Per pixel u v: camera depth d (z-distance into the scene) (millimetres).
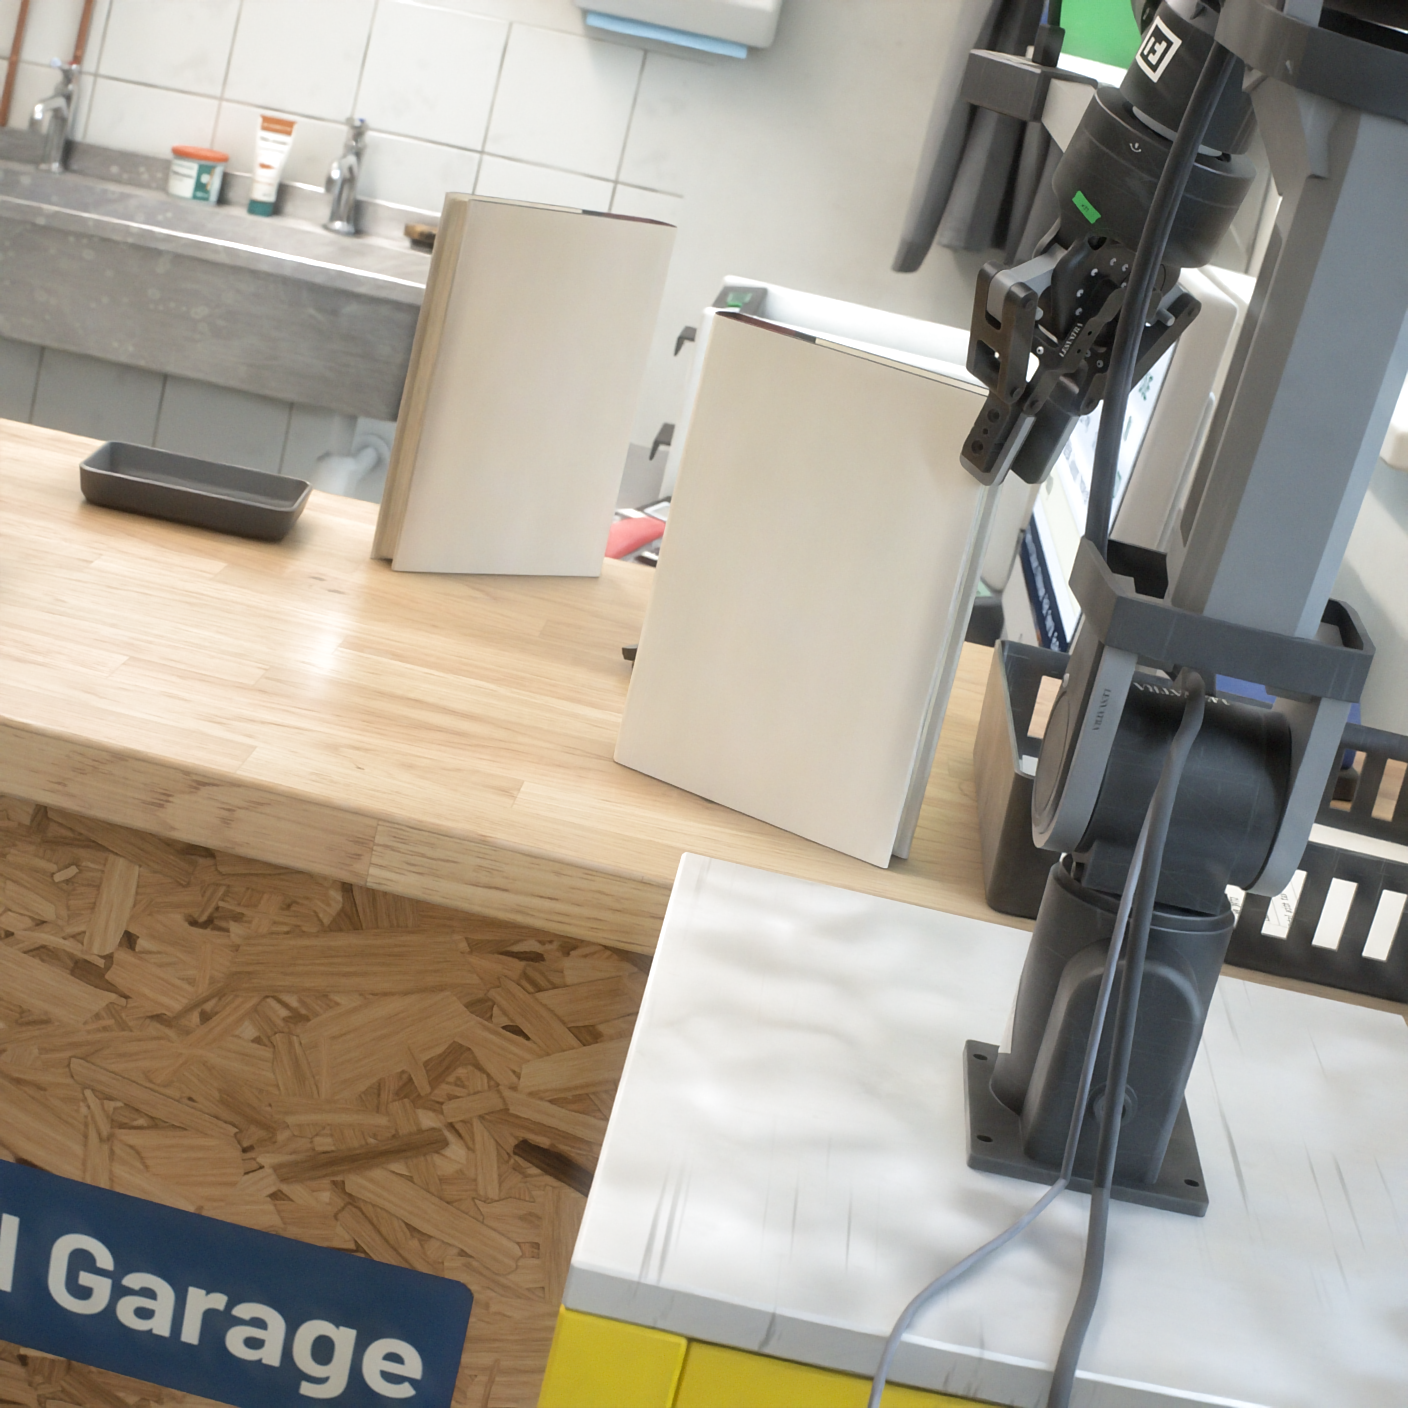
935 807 1300
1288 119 748
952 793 1330
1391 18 760
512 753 1233
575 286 1518
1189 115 808
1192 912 853
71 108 3781
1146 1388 717
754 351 1192
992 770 1260
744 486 1203
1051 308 1087
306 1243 1211
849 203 3799
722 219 3818
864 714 1185
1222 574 802
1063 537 2113
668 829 1177
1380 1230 852
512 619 1465
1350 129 732
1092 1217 798
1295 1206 858
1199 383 1829
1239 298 2721
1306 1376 739
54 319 3486
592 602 1542
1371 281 751
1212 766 836
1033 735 1475
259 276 3441
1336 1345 763
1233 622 810
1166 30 1036
